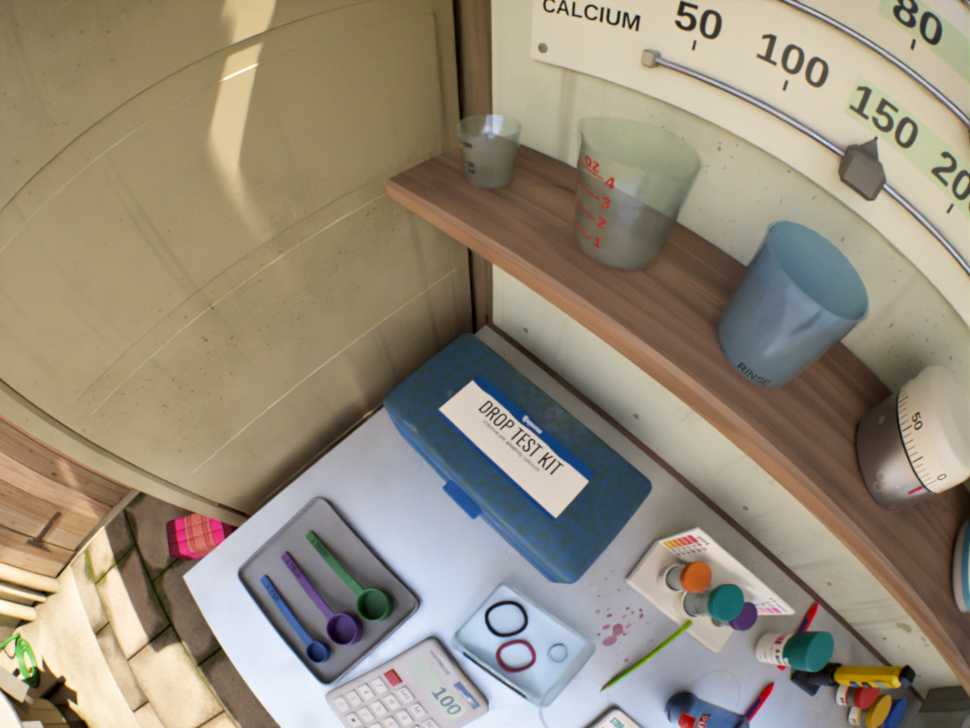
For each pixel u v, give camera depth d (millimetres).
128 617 911
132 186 160
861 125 93
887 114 78
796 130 124
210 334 277
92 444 227
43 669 575
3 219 91
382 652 316
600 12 152
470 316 594
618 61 170
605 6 147
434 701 276
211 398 315
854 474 129
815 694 226
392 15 206
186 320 252
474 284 550
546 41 190
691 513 383
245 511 460
